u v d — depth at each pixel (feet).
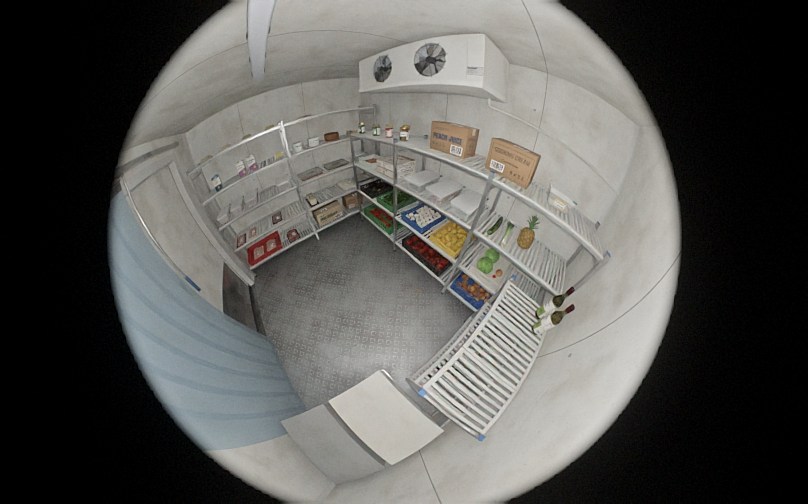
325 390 3.257
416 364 4.043
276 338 4.232
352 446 1.249
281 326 4.603
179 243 1.722
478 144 3.598
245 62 0.838
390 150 6.461
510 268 4.221
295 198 7.044
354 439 1.417
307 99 4.627
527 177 2.240
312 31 0.872
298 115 4.856
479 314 3.452
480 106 2.909
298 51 1.399
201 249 2.813
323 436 1.326
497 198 3.813
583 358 0.645
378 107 5.541
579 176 1.813
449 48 1.357
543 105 1.704
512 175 2.483
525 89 1.785
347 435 1.447
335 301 5.566
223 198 4.327
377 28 1.158
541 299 3.070
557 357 1.163
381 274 6.463
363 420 1.759
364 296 5.766
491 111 2.783
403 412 1.920
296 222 7.770
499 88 1.778
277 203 6.484
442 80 1.863
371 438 1.448
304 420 1.524
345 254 7.171
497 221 3.529
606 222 1.385
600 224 1.623
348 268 6.641
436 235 4.925
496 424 0.976
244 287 5.010
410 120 4.840
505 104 2.402
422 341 4.586
